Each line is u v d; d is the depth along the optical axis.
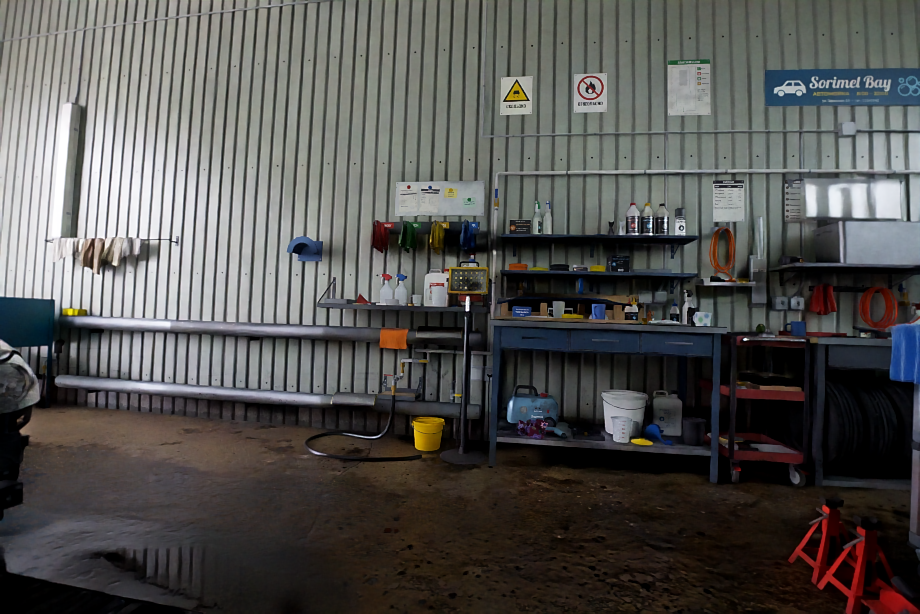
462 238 3.053
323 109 3.564
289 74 3.636
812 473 2.465
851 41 2.965
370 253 3.453
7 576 1.328
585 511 2.049
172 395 3.509
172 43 3.820
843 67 2.965
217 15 3.759
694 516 2.015
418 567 1.534
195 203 3.719
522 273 3.193
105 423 3.277
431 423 3.125
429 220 3.395
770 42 3.047
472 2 3.402
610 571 1.539
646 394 2.871
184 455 2.631
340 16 3.573
